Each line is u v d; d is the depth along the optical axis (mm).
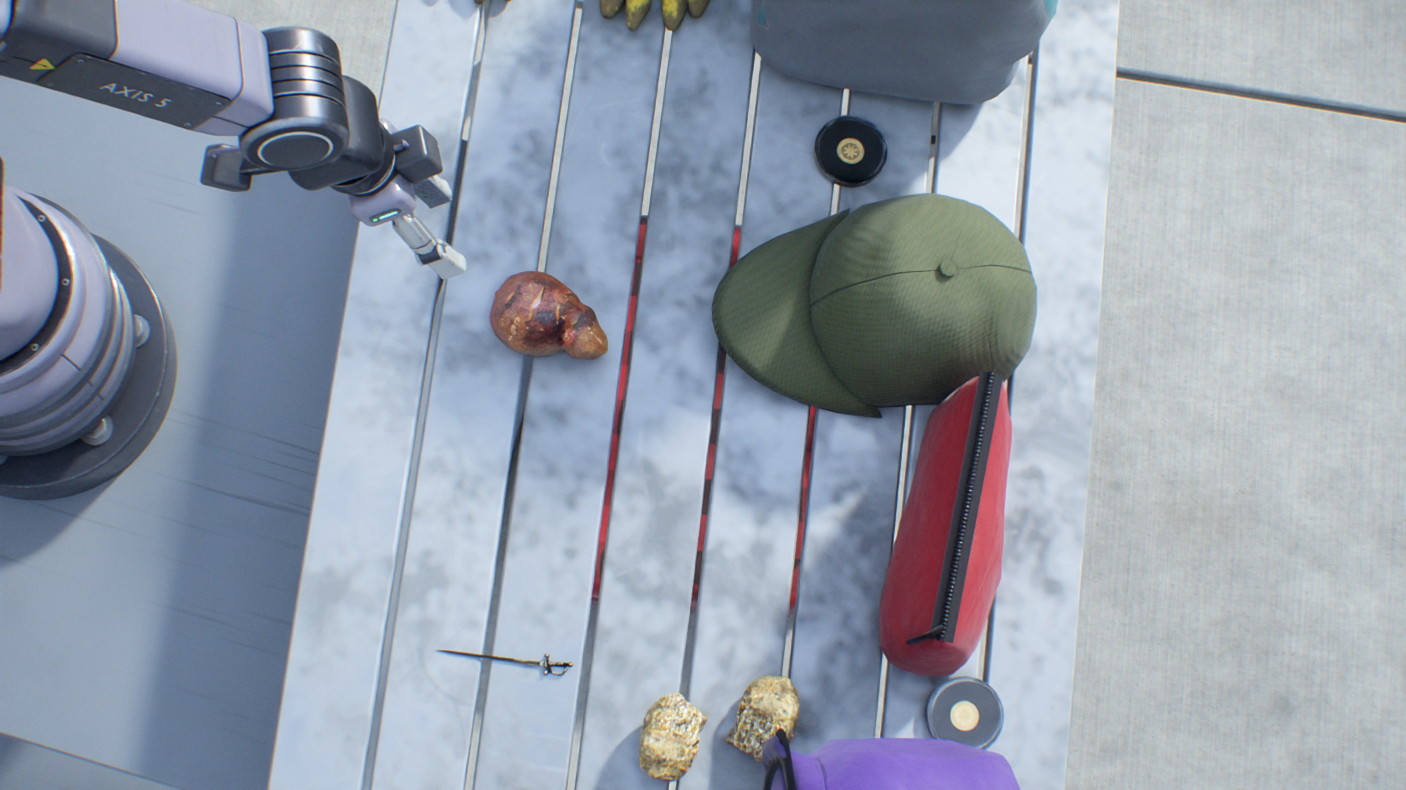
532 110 1542
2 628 1529
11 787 2008
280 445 1583
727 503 1483
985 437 1395
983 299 1442
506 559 1459
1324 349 2260
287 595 1555
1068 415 1522
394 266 1504
